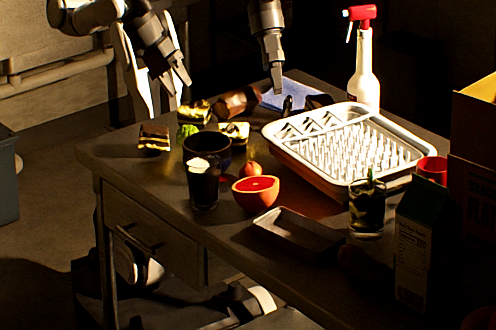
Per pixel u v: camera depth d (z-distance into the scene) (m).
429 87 5.644
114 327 3.459
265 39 3.299
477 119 2.624
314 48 6.426
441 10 5.755
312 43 6.408
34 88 5.461
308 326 3.815
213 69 5.987
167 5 3.776
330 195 2.946
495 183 2.635
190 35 5.128
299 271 2.726
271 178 2.969
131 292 4.175
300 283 2.684
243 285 4.554
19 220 5.004
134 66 3.765
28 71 5.419
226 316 3.996
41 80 5.087
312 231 2.860
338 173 2.981
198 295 4.151
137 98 3.834
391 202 2.986
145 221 3.099
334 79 6.164
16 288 4.565
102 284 3.417
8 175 4.900
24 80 5.049
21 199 5.156
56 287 4.566
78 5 3.501
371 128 3.209
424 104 5.657
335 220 2.917
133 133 3.345
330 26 6.400
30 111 5.481
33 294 4.528
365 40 3.261
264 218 2.875
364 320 2.557
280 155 3.103
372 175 2.834
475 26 5.612
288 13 5.808
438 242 2.493
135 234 3.154
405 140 3.124
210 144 3.167
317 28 5.843
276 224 2.897
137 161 3.201
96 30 3.461
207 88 6.060
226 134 3.223
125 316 4.051
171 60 3.306
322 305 2.609
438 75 5.668
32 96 5.466
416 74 5.559
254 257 2.781
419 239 2.499
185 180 3.105
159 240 3.067
